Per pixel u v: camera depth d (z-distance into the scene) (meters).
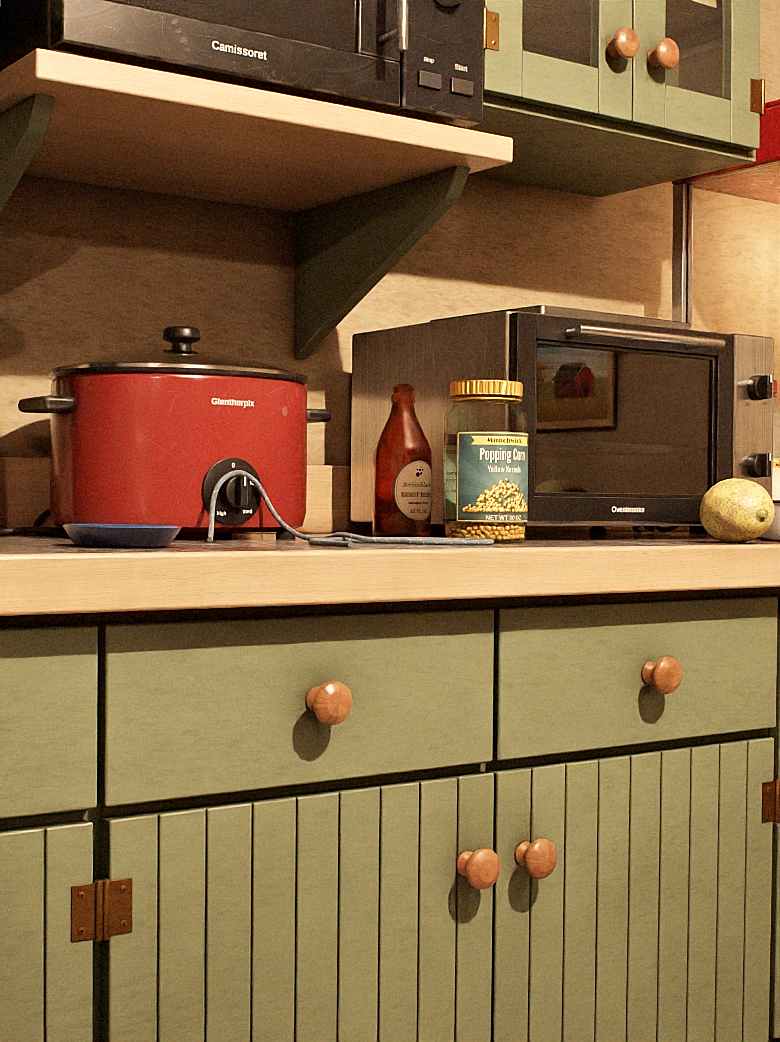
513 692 1.416
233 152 1.628
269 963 1.264
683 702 1.548
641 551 1.464
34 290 1.765
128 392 1.548
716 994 1.585
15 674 1.132
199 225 1.890
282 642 1.268
